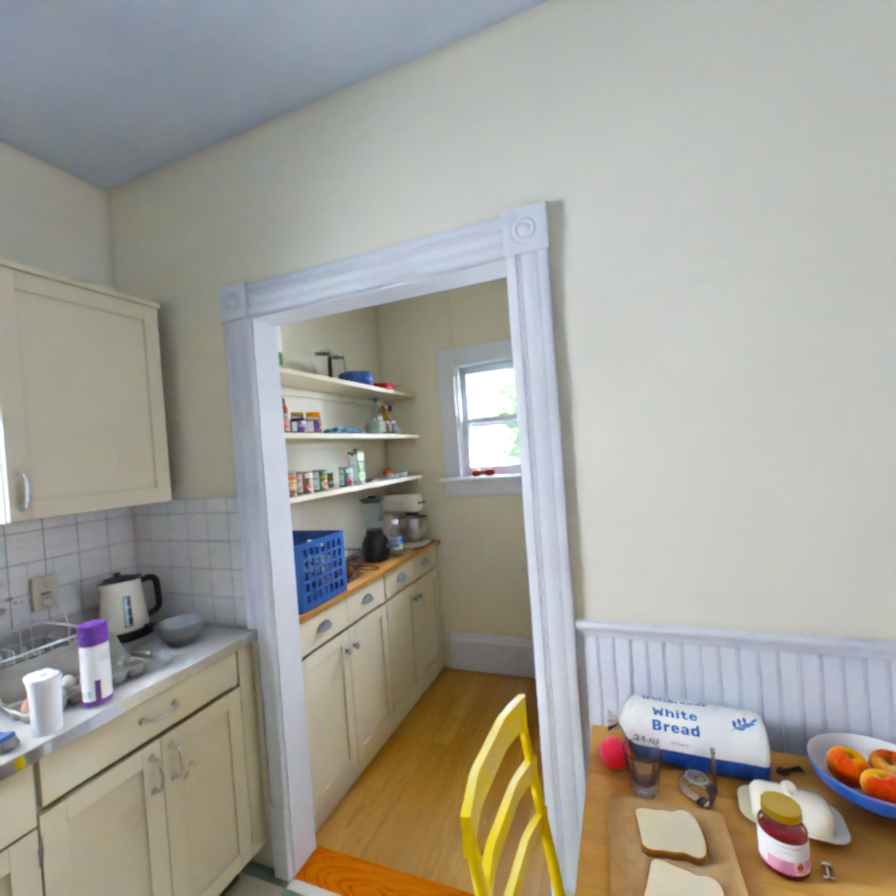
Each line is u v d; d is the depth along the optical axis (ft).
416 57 4.503
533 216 4.060
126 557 6.173
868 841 2.705
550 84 4.048
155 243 5.955
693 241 3.679
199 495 5.820
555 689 4.161
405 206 4.611
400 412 10.635
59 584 5.431
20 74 4.367
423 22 4.142
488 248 4.243
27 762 3.357
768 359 3.520
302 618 5.912
